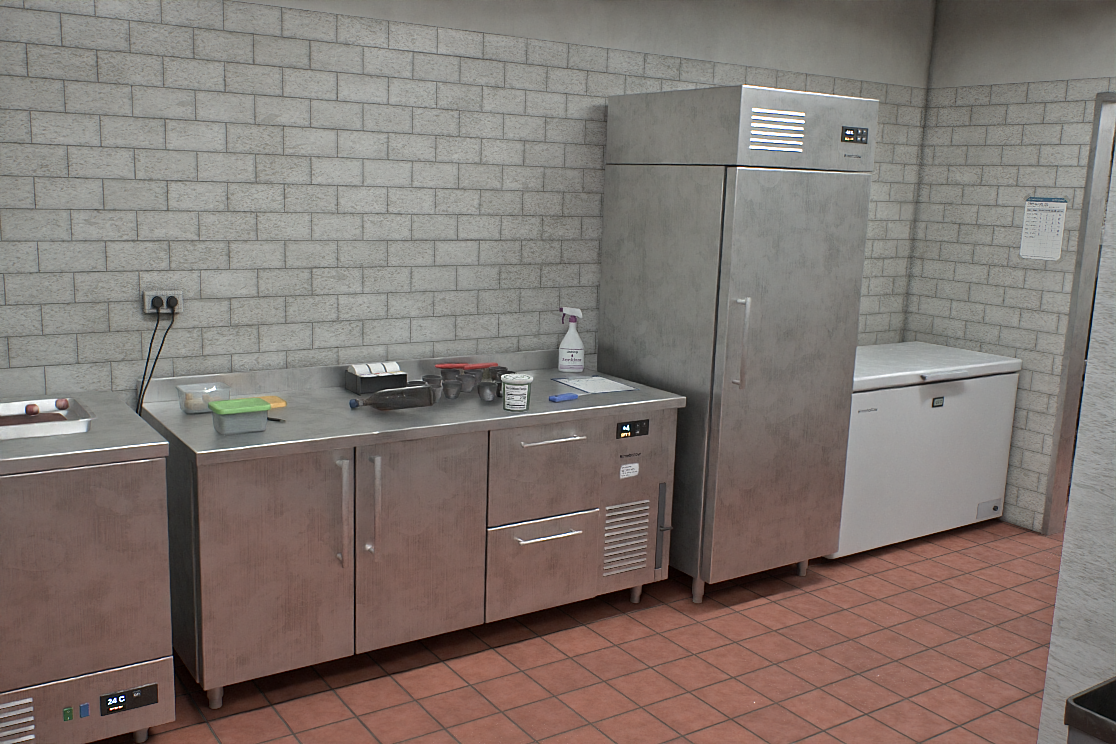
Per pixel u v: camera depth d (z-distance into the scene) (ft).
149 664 9.332
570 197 14.226
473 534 11.409
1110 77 15.396
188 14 11.075
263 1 11.488
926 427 15.550
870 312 18.185
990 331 17.347
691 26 14.891
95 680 9.086
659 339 13.477
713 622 12.941
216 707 10.446
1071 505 8.118
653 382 13.646
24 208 10.518
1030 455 16.909
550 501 11.930
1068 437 16.592
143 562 9.122
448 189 13.161
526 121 13.630
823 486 13.921
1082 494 8.037
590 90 14.109
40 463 8.480
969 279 17.604
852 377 13.872
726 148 12.187
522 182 13.756
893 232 18.163
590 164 14.318
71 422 9.157
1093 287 16.243
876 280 18.128
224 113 11.459
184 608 10.341
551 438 11.784
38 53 10.352
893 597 13.948
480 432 11.233
